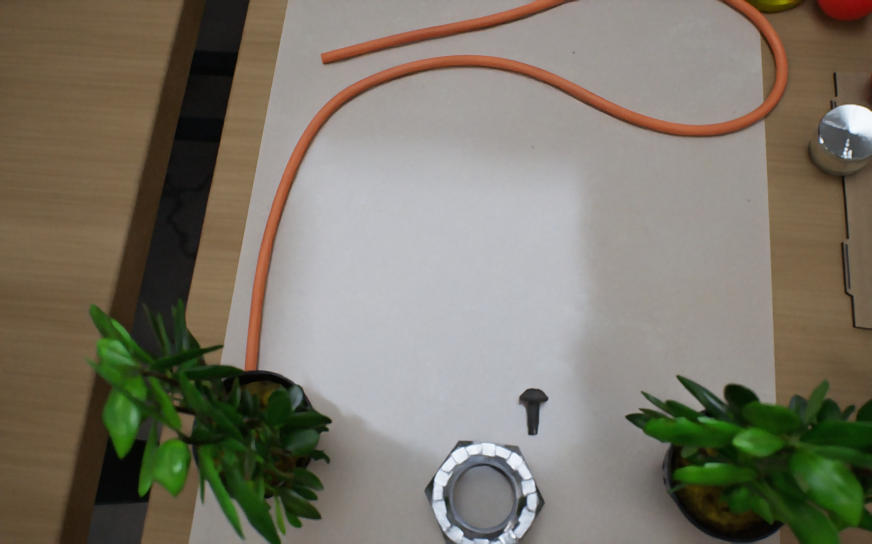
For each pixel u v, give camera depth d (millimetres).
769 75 388
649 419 278
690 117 381
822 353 343
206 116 1304
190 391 214
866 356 341
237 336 357
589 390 342
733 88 385
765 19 391
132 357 218
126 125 396
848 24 395
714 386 340
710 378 341
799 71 388
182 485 195
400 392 346
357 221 372
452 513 307
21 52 414
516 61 390
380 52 402
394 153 383
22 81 408
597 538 322
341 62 401
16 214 384
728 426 215
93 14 420
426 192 375
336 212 374
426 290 360
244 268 368
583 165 376
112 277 371
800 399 265
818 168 371
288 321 358
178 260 1224
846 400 336
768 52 392
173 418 199
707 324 349
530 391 332
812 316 348
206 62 1140
